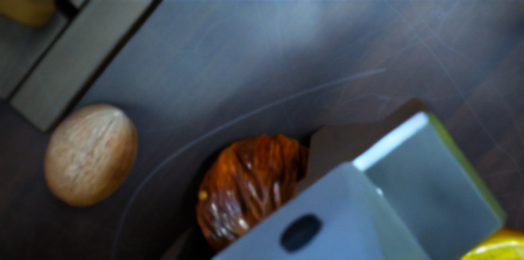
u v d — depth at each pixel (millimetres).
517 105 197
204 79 189
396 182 124
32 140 188
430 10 191
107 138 172
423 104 127
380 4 190
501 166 200
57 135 174
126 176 180
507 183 201
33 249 193
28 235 193
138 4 163
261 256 106
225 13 187
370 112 194
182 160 192
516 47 195
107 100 188
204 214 172
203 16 186
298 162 172
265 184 166
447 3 191
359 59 192
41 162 189
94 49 164
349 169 113
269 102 192
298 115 193
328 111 193
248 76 190
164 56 187
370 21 190
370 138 128
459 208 125
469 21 192
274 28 188
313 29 189
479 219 126
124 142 175
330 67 191
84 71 165
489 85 196
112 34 164
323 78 192
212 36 187
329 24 189
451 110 196
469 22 192
